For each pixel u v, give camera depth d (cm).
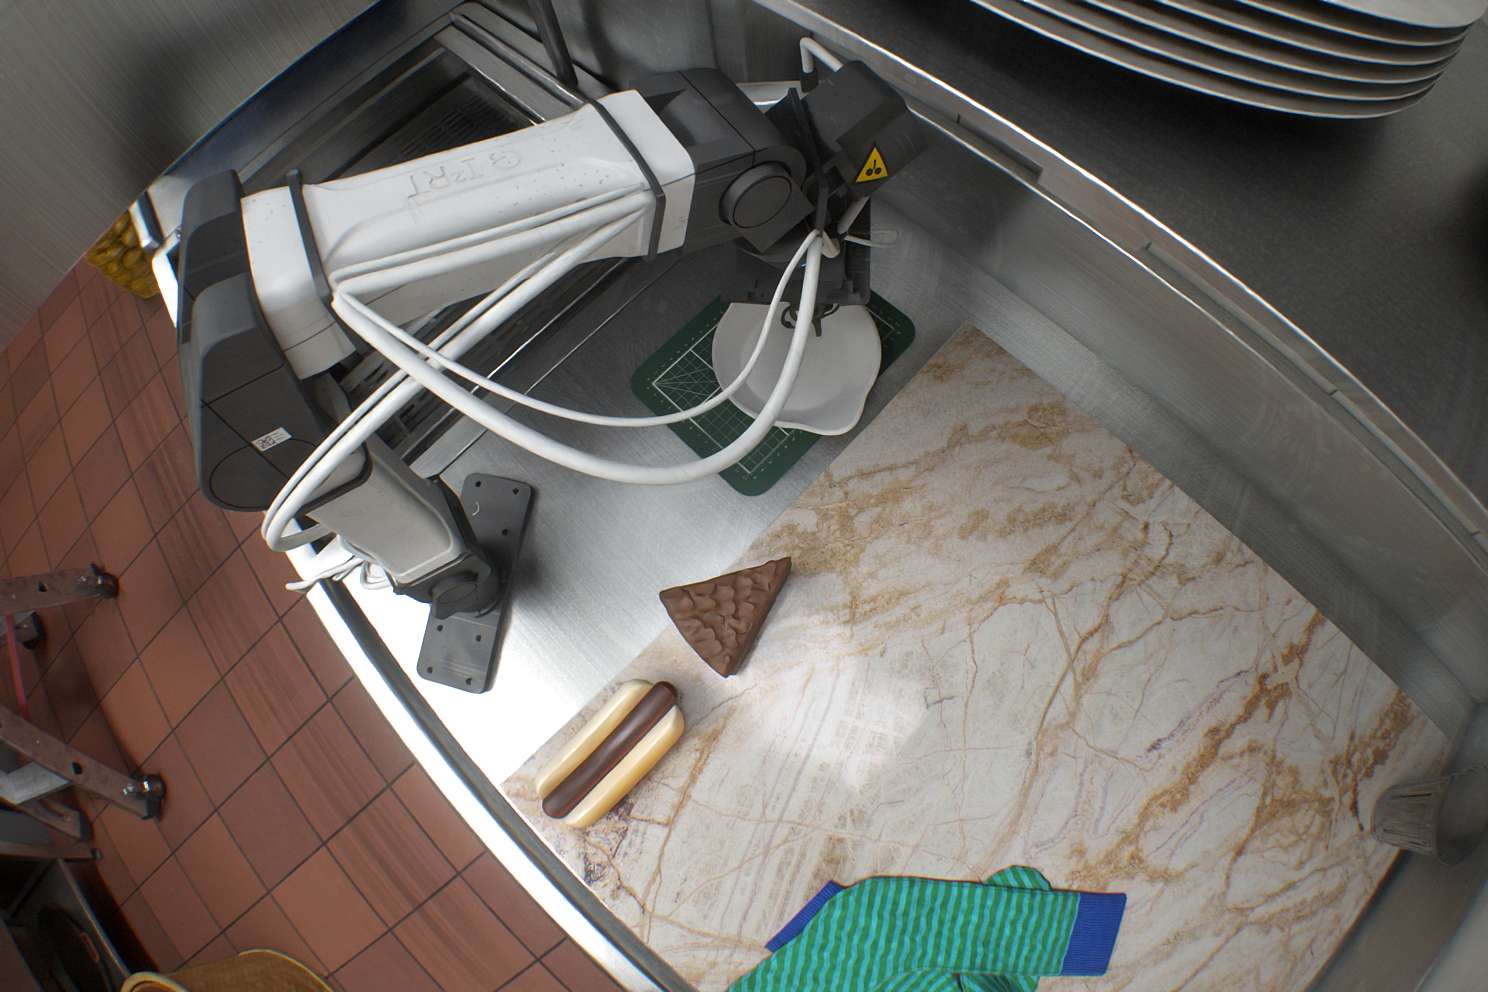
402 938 112.1
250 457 25.0
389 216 24.8
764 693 55.6
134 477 164.2
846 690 55.2
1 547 155.5
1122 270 55.9
